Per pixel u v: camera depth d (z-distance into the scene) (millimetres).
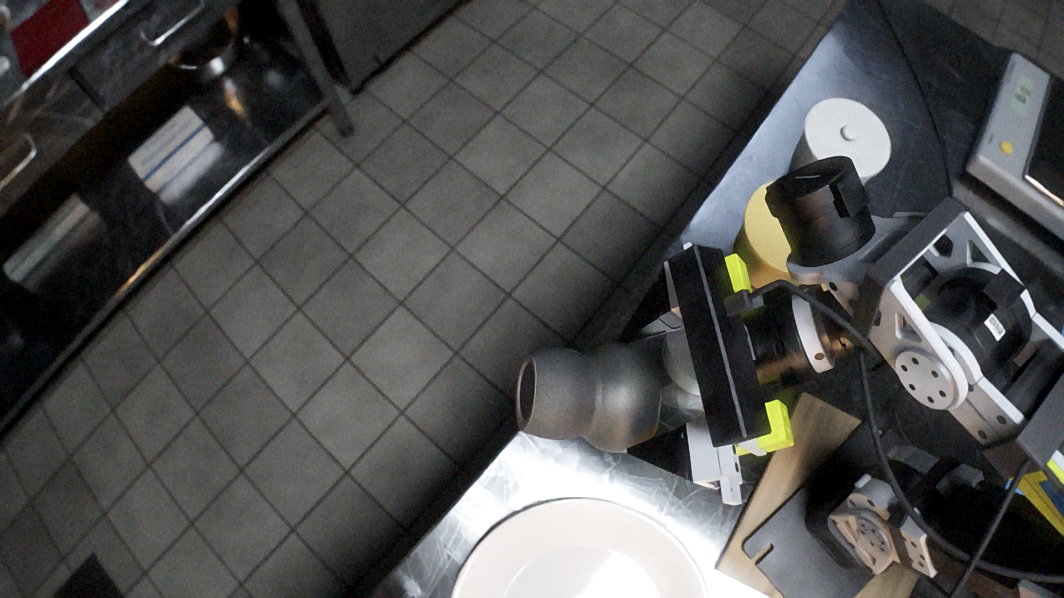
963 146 820
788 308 398
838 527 494
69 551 1159
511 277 1612
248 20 1820
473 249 1651
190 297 1555
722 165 1790
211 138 1575
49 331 1280
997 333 282
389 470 1350
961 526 364
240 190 1733
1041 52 2066
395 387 1456
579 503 572
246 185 1742
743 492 594
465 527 576
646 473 607
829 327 378
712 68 1975
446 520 579
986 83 883
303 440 1376
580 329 1541
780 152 812
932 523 383
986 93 872
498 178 1763
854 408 637
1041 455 236
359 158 1794
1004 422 262
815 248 368
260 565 1209
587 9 2103
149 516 1240
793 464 598
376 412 1422
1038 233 745
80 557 1156
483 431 1406
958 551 244
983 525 353
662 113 1882
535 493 596
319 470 1341
